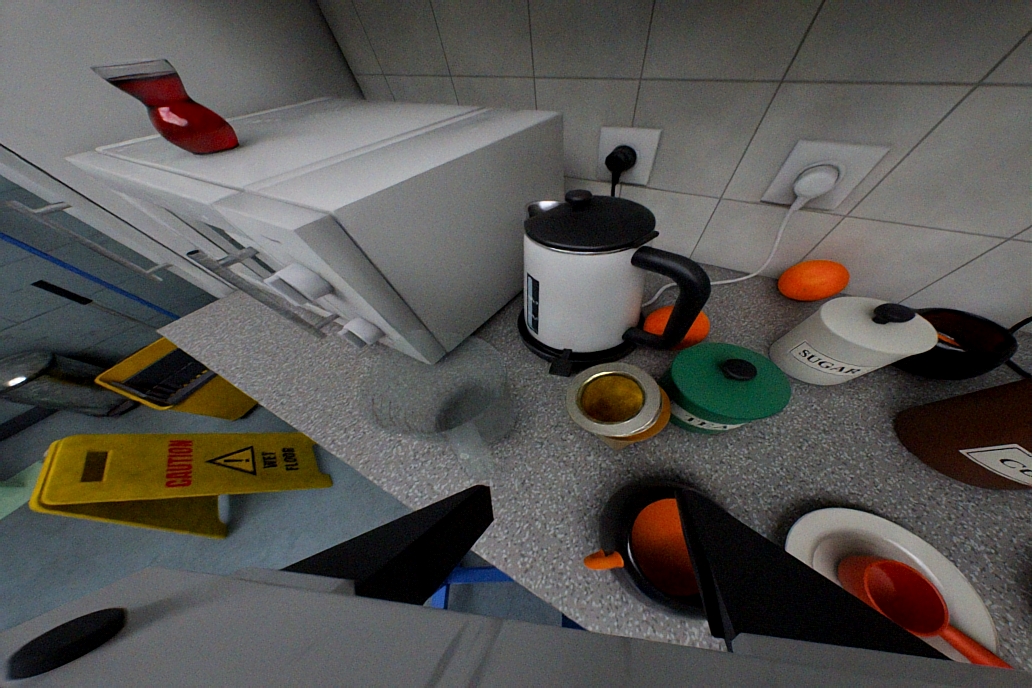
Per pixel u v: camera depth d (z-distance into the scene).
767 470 0.308
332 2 0.454
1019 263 0.349
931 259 0.384
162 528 0.823
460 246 0.330
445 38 0.425
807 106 0.320
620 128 0.414
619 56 0.356
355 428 0.366
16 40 0.314
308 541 1.004
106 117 0.376
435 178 0.262
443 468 0.328
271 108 0.487
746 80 0.325
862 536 0.261
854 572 0.229
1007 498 0.280
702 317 0.366
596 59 0.368
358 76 0.543
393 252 0.266
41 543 1.046
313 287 0.261
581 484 0.309
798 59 0.296
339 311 0.376
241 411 1.295
